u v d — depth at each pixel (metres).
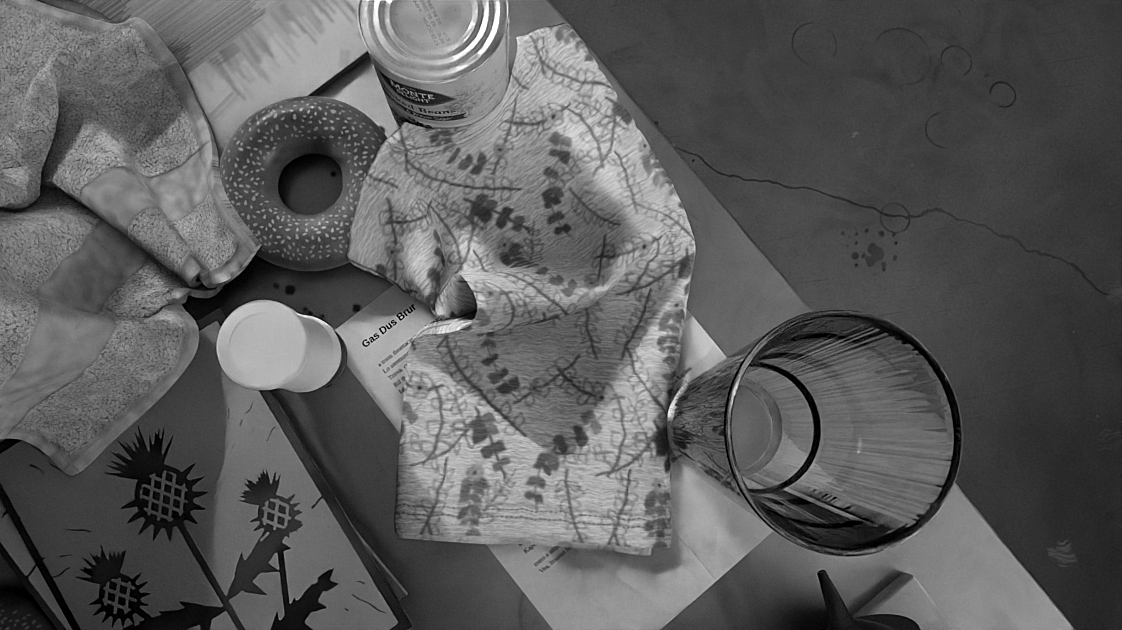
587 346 0.456
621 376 0.453
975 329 1.400
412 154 0.435
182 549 0.402
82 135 0.431
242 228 0.425
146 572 0.399
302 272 0.459
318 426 0.447
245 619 0.398
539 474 0.446
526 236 0.461
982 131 1.456
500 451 0.444
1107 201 1.447
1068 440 1.378
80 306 0.392
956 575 0.450
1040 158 1.453
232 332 0.357
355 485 0.443
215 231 0.438
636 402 0.446
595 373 0.453
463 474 0.440
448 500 0.437
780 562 0.447
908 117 1.453
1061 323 1.409
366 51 0.474
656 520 0.437
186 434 0.410
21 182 0.409
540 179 0.468
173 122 0.458
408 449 0.440
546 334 0.457
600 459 0.445
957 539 0.453
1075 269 1.425
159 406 0.411
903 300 1.402
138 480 0.406
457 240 0.460
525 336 0.455
